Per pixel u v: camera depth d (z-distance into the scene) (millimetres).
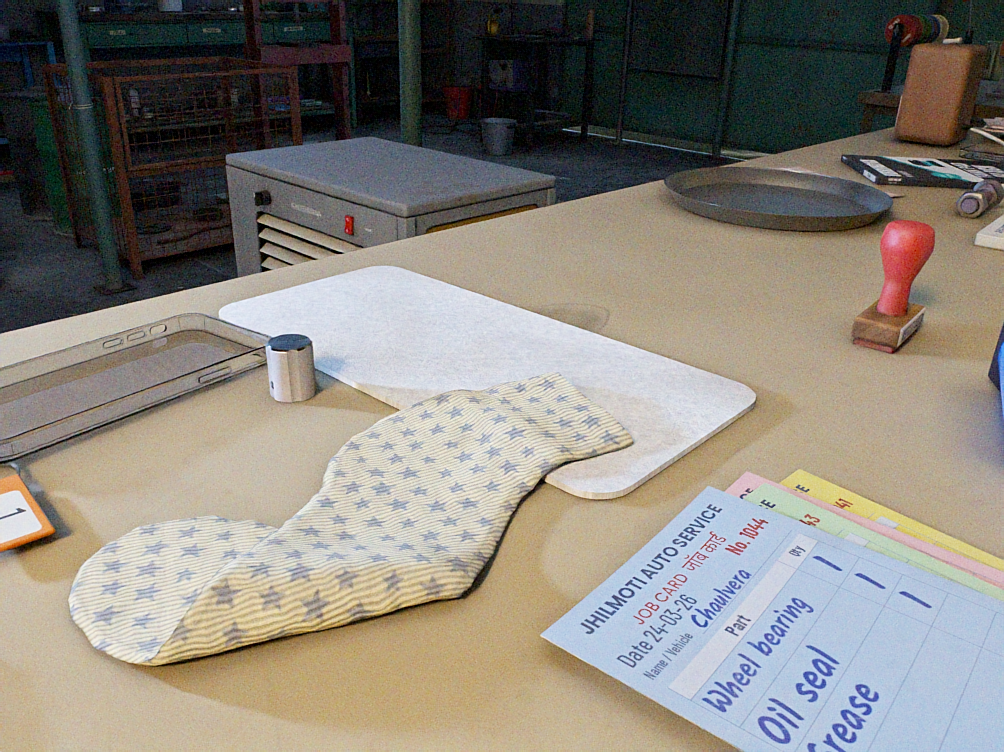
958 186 860
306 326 459
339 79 4930
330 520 291
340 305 490
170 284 3222
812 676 229
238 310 478
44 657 237
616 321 489
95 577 263
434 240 632
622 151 6114
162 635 241
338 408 380
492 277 556
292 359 376
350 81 6591
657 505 316
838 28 5201
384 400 385
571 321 487
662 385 403
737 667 231
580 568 280
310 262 575
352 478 318
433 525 293
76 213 3543
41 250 3575
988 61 3483
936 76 1067
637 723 222
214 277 3310
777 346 461
